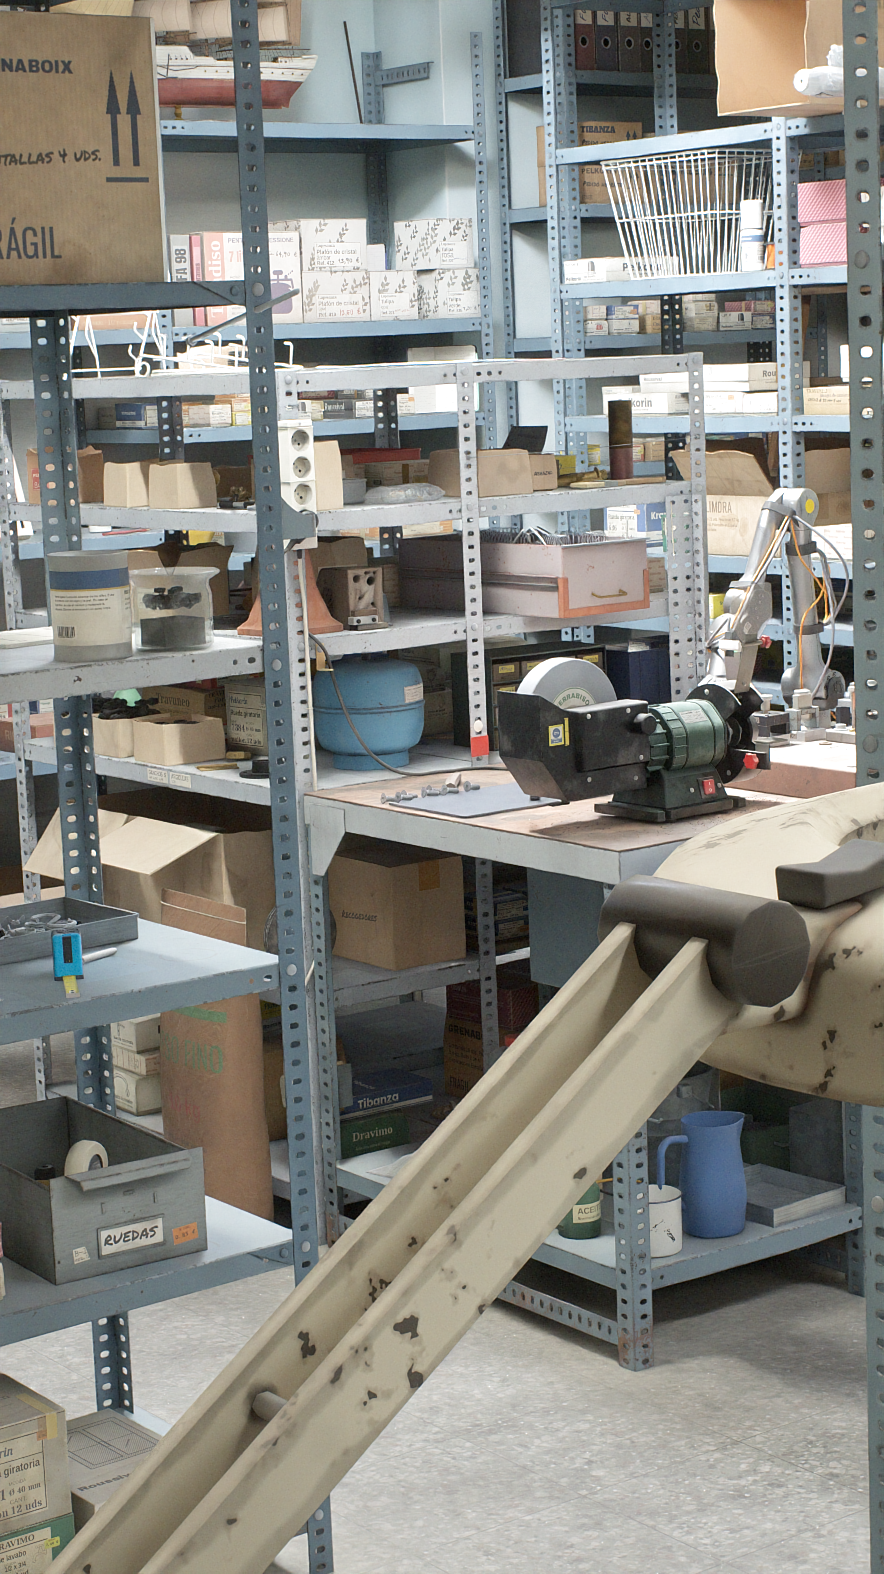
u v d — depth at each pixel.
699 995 0.454
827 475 6.482
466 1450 4.212
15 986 3.583
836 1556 3.795
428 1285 0.426
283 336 7.139
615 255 8.024
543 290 7.882
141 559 5.436
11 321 6.738
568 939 4.762
